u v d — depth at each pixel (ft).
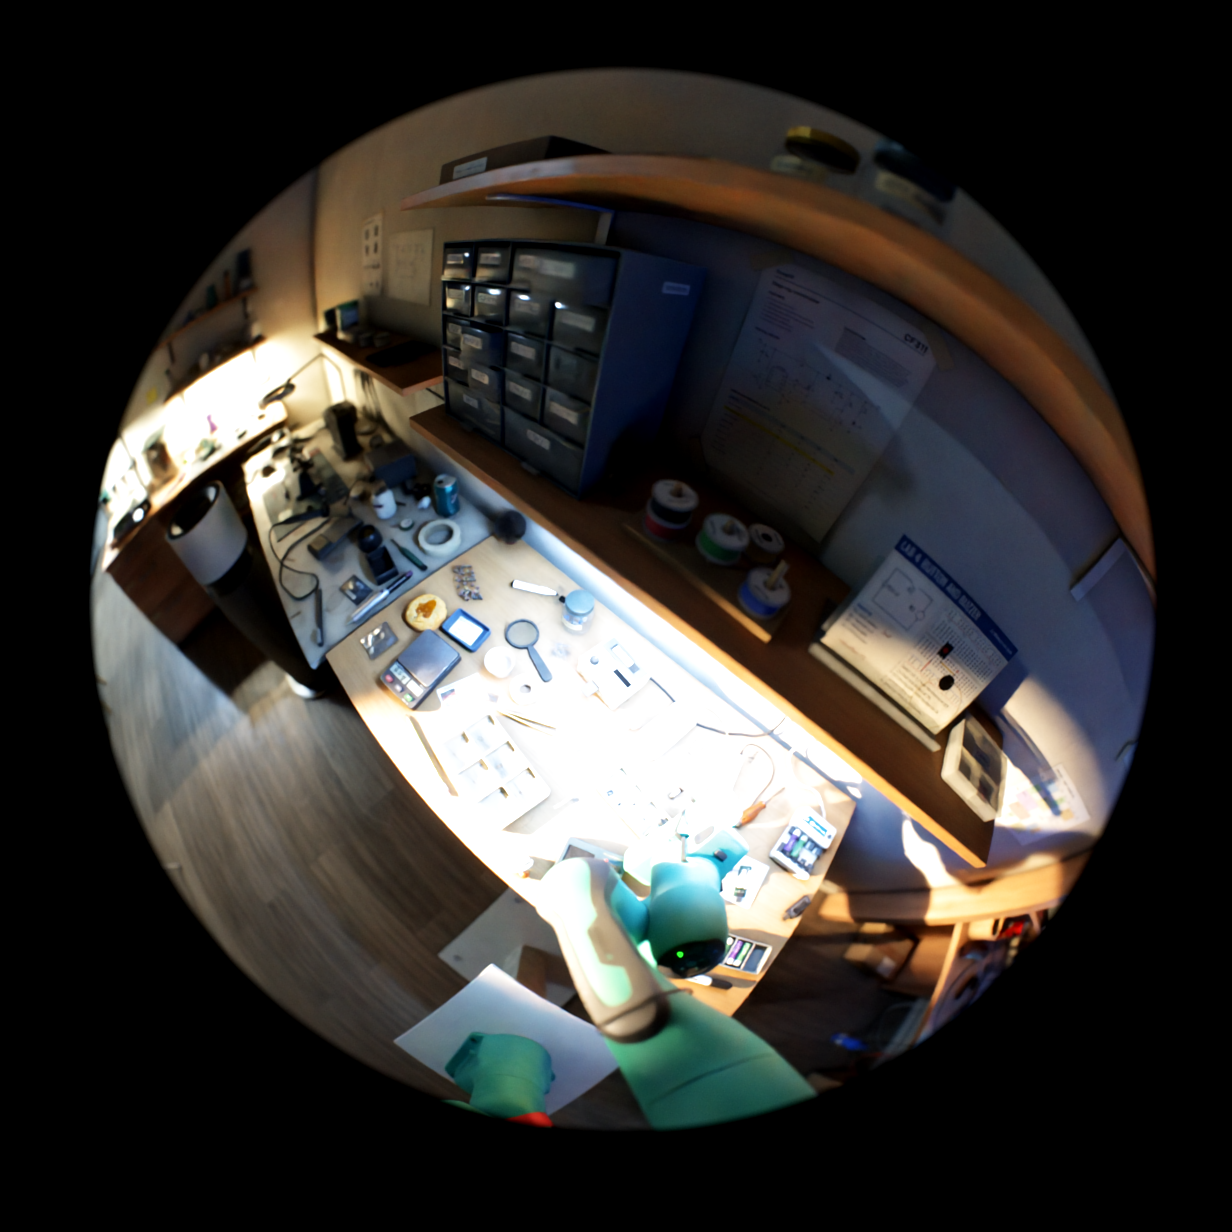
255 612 2.563
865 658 1.149
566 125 0.659
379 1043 1.235
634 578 1.231
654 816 1.931
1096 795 0.587
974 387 0.682
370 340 2.248
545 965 2.574
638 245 1.075
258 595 2.547
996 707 1.136
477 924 2.847
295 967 1.511
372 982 1.910
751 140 0.494
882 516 1.201
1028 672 0.944
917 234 0.227
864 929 3.141
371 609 2.384
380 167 1.083
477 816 1.742
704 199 0.487
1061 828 0.830
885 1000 2.232
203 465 2.645
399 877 2.955
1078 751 0.737
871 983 2.534
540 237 1.246
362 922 2.417
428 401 2.817
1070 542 0.619
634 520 1.340
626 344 0.969
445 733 1.977
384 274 2.060
